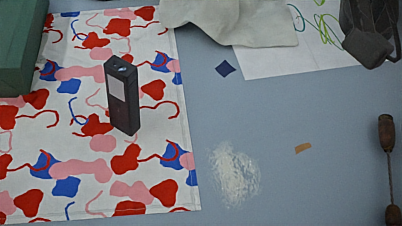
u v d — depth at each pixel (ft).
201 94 2.774
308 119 2.666
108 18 3.159
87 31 3.085
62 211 2.329
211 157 2.517
